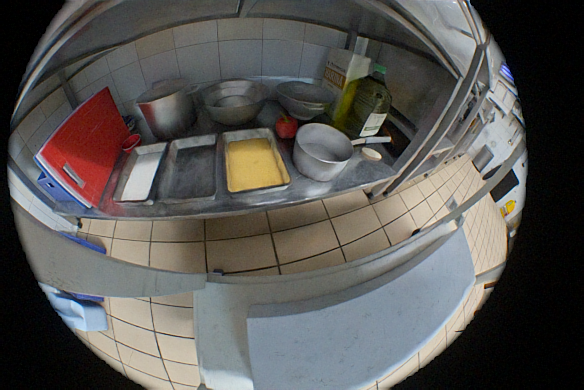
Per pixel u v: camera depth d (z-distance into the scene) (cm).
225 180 36.8
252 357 8.6
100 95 30.3
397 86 48.1
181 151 48.2
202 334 14.8
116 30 14.0
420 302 10.1
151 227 48.5
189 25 41.3
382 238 48.8
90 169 27.8
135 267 8.2
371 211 58.2
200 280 21.5
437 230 27.9
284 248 48.7
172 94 42.8
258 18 46.0
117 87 48.4
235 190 38.5
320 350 9.1
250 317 13.7
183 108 50.0
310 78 73.9
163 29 35.8
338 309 13.8
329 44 58.9
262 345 10.3
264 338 11.2
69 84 26.9
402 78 43.8
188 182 39.9
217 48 53.4
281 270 43.1
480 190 15.4
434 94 30.9
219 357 11.2
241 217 56.3
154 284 9.8
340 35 54.7
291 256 46.6
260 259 45.6
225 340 14.7
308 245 49.4
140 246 41.9
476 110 25.4
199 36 46.7
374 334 9.0
